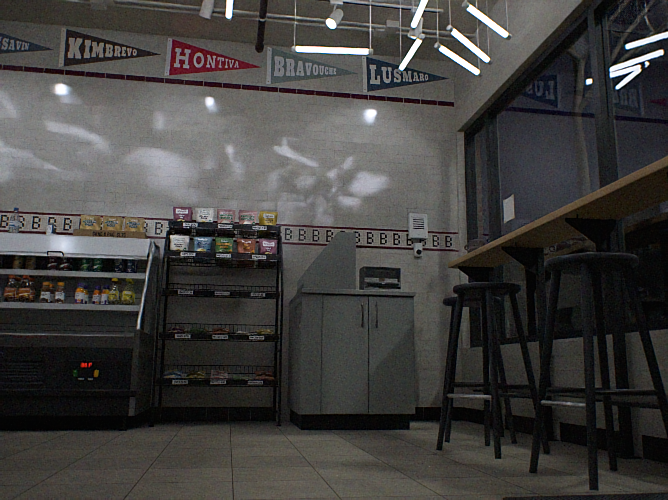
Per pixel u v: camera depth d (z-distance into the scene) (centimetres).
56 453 269.1
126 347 376.6
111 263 449.9
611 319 288.8
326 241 490.4
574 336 342.9
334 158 504.5
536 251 362.7
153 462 245.9
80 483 199.0
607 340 302.8
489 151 468.5
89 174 470.0
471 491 192.5
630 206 272.0
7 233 420.8
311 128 506.0
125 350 376.2
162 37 499.2
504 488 198.1
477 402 456.4
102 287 445.8
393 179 509.6
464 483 206.4
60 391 363.8
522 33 408.0
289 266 482.3
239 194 486.2
